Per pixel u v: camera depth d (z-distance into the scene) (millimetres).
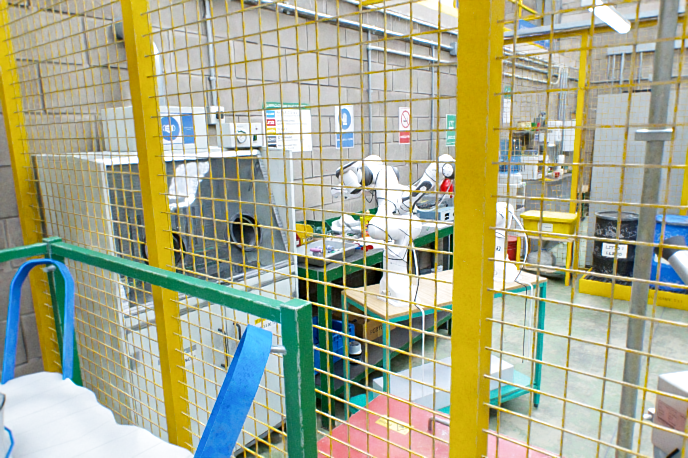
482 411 825
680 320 3860
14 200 1937
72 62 2049
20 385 1275
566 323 3859
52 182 1728
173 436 1463
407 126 4164
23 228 1918
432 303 2252
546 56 6825
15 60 1749
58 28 1996
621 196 646
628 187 4743
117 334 1632
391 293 2272
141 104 1259
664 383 945
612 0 8277
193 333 1965
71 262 1877
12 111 1825
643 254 671
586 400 2775
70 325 1347
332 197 3487
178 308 1408
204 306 1994
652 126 608
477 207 746
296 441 866
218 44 2601
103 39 2137
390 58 3865
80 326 1930
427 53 4301
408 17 3961
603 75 8552
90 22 2088
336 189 2922
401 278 2287
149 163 1291
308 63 3150
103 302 1766
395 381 2539
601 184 4883
